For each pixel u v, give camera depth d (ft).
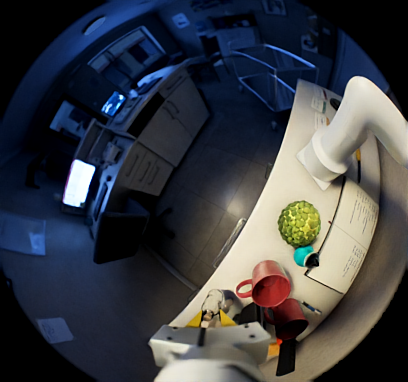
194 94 3.548
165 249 4.577
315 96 0.861
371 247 0.331
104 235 1.947
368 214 0.432
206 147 4.821
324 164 0.606
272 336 0.555
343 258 0.507
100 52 2.554
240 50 2.382
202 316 0.484
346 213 0.589
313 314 0.472
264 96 3.446
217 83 5.622
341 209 0.623
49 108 2.234
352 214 0.551
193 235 4.266
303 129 0.914
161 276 3.499
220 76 5.737
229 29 3.137
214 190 4.321
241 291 0.858
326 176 0.669
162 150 3.832
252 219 0.979
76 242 2.248
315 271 0.613
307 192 0.829
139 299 2.137
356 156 0.581
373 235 0.360
